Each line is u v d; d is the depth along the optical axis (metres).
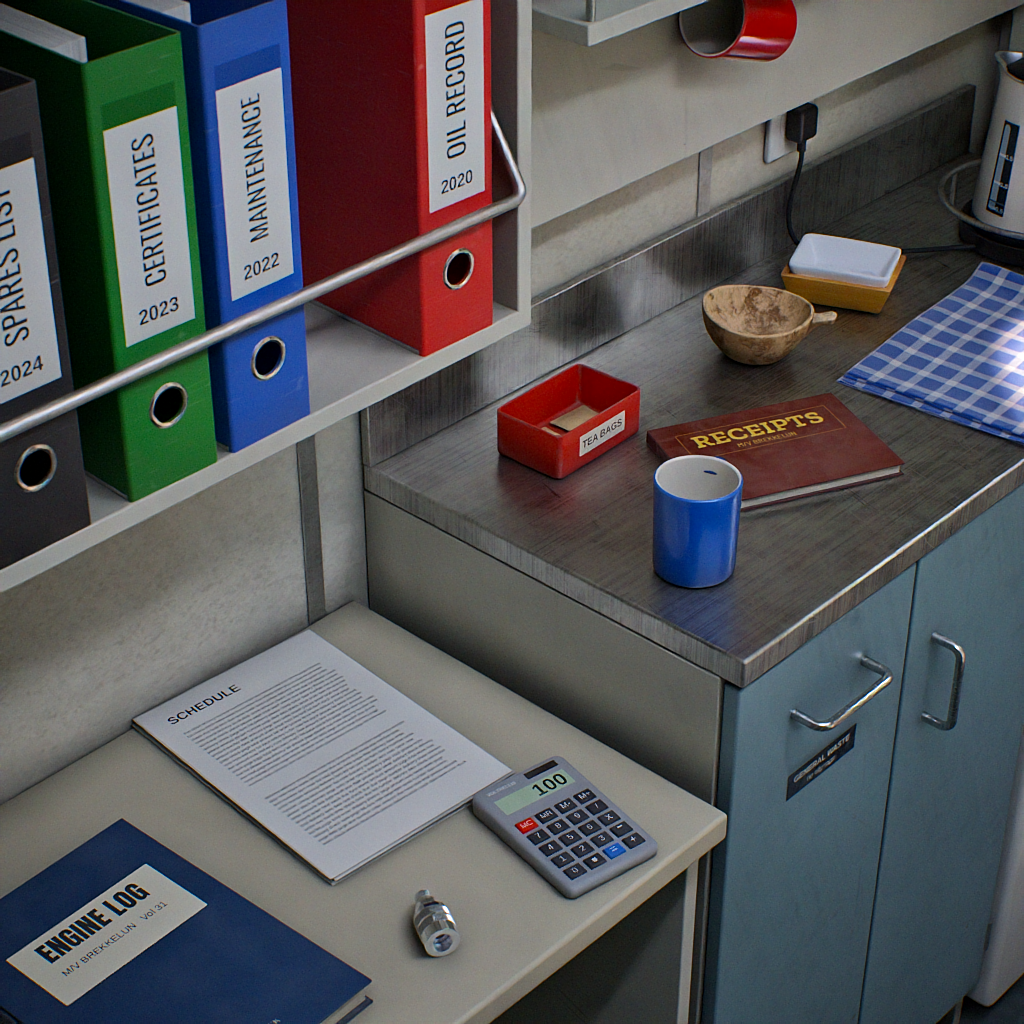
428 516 2.033
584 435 2.047
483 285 1.645
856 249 2.385
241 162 1.406
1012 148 2.402
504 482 2.045
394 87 1.524
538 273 2.173
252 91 1.390
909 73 2.573
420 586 2.089
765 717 1.879
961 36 2.634
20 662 1.831
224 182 1.401
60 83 1.305
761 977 2.087
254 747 1.928
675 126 2.095
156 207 1.365
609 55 1.976
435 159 1.550
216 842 1.831
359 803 1.863
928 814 2.251
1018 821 2.445
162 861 1.772
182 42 1.351
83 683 1.900
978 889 2.455
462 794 1.873
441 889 1.782
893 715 2.085
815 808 2.031
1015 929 2.565
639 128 2.053
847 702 1.995
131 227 1.356
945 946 2.445
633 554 1.940
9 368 1.324
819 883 2.105
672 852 1.821
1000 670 2.251
